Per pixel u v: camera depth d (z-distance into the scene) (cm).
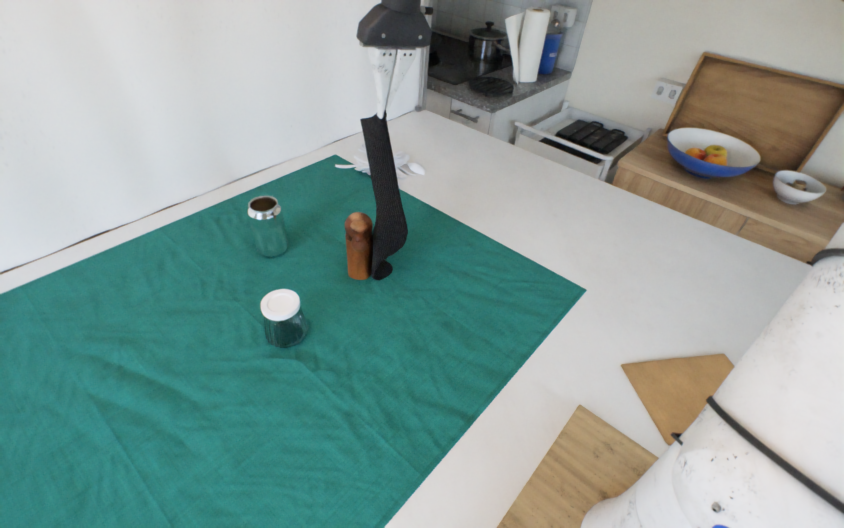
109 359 72.4
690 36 160.1
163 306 81.6
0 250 84.4
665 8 161.4
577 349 79.5
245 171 117.5
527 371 75.3
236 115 108.0
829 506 22.7
